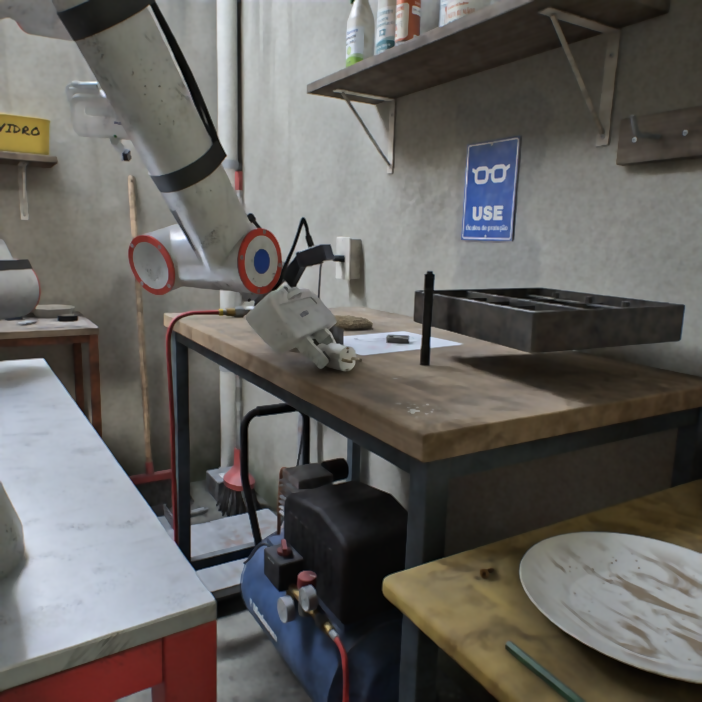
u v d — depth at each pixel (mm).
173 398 1318
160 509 2234
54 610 440
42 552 518
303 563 1210
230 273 714
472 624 494
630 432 790
